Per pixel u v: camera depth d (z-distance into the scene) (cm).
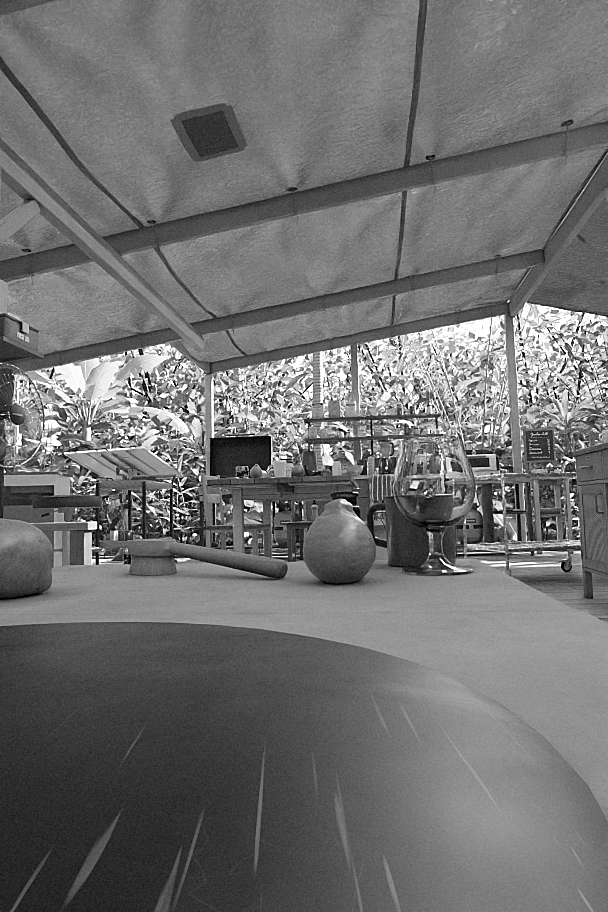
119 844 10.9
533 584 411.4
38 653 24.6
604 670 25.8
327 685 21.0
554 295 666.9
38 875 9.9
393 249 486.7
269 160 347.8
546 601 43.9
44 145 295.6
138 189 349.0
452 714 18.5
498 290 654.1
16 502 487.0
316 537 56.4
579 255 561.9
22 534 52.4
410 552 69.8
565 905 9.8
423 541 69.4
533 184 428.6
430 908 9.5
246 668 22.9
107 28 237.4
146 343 602.3
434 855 10.9
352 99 303.3
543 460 683.0
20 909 9.1
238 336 644.5
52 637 29.4
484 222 476.5
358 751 15.3
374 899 9.7
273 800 12.7
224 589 55.4
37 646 26.5
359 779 13.8
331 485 354.9
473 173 380.6
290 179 369.2
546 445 684.0
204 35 247.5
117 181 335.5
